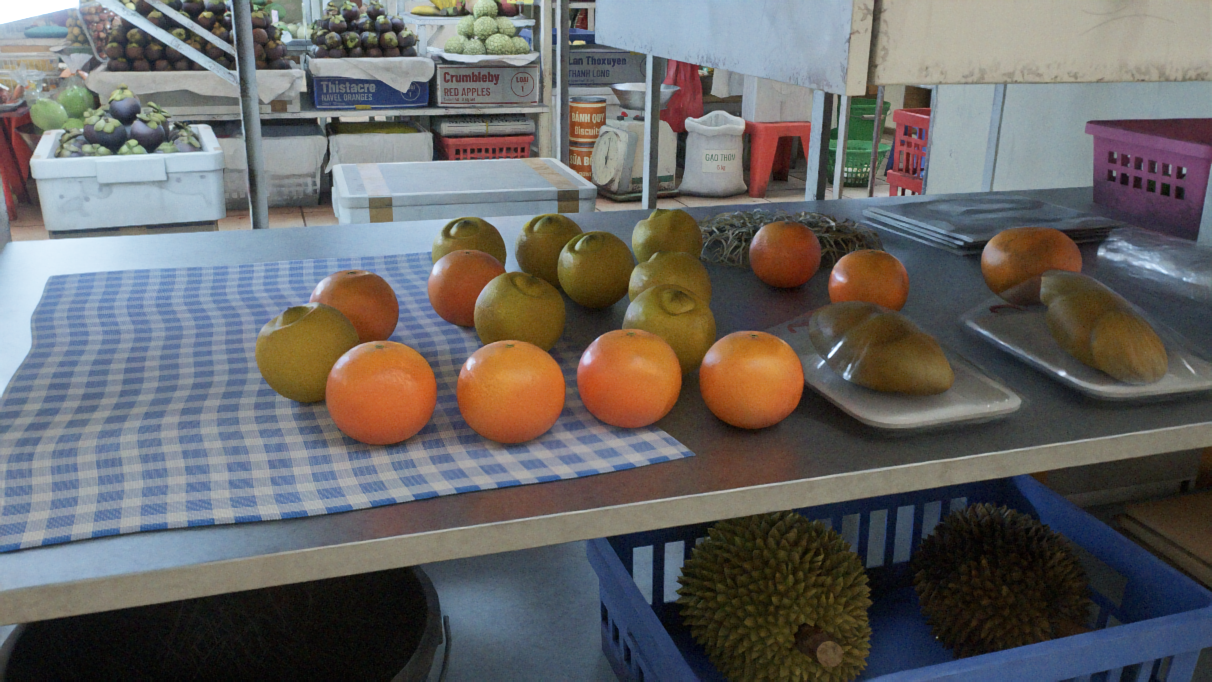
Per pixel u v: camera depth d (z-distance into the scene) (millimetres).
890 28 528
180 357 817
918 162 2848
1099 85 2151
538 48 4608
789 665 904
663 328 759
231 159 3185
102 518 575
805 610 903
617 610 992
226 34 3097
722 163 3529
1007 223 1237
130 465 639
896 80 538
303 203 3340
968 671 825
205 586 541
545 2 3472
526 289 794
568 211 2216
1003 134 2441
